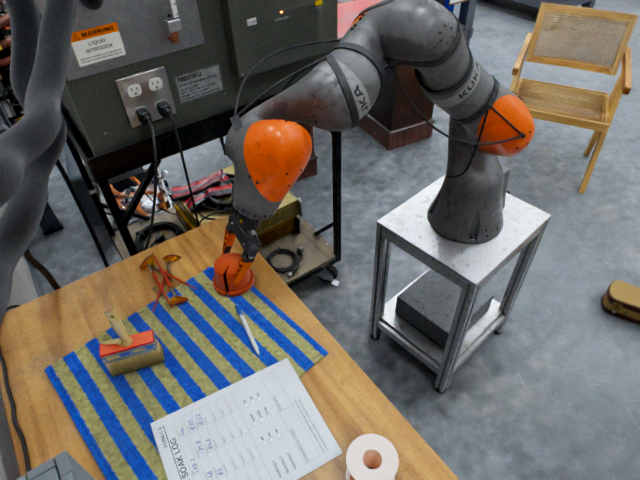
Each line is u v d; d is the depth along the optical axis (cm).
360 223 247.0
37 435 83.4
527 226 146.9
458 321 146.0
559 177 271.0
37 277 225.2
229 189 209.9
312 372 91.3
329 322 201.4
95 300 106.1
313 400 87.0
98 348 96.2
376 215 251.3
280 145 81.9
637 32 431.8
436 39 88.1
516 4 495.7
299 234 217.0
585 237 234.2
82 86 107.7
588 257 224.2
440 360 169.3
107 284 109.6
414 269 222.2
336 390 88.3
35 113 48.0
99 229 250.1
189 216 208.8
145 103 117.7
